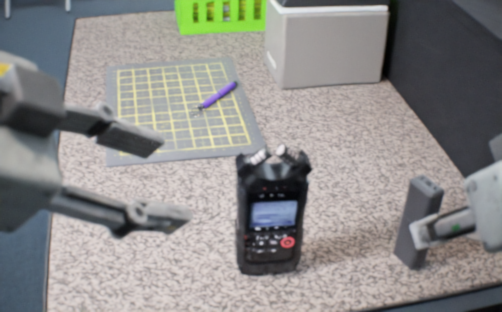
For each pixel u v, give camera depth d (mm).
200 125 878
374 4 925
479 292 635
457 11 768
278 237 609
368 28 945
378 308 608
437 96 858
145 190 756
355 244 687
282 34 924
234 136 857
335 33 937
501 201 385
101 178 773
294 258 632
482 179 403
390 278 643
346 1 912
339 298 619
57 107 330
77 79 994
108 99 934
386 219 724
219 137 854
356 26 938
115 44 1111
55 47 3168
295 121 901
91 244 672
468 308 649
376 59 982
